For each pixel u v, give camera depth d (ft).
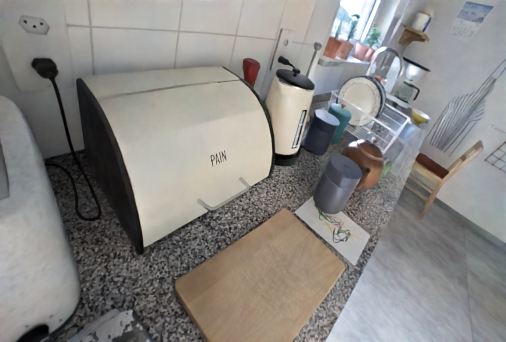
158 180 1.267
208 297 1.164
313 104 3.985
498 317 5.530
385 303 4.934
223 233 1.575
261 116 1.947
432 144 8.576
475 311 5.450
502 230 7.822
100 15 1.387
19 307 0.720
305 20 3.009
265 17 2.469
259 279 1.322
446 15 7.477
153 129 1.305
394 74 6.120
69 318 0.931
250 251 1.449
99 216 1.363
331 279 1.447
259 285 1.294
